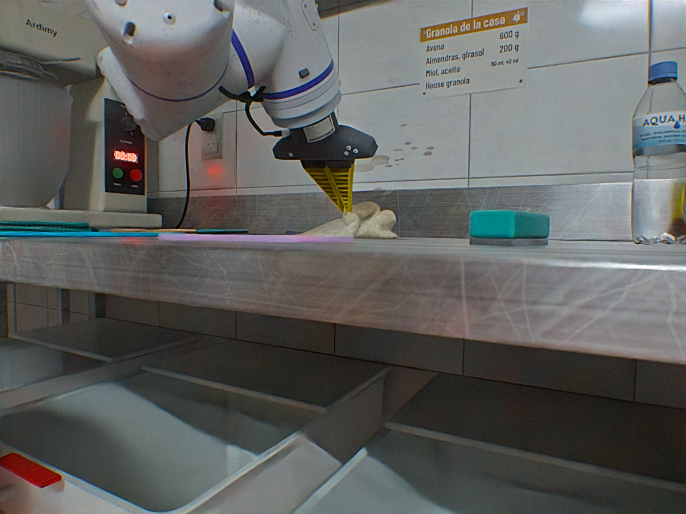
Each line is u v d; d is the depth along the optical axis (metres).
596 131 0.793
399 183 0.972
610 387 0.799
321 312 0.253
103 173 1.109
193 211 1.227
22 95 0.901
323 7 1.041
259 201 1.119
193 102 0.426
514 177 0.861
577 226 0.791
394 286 0.231
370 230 0.661
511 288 0.205
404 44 0.953
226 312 1.221
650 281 0.179
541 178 0.839
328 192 0.679
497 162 0.875
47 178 0.971
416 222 0.931
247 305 0.278
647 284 0.180
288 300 0.263
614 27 0.772
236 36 0.444
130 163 1.166
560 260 0.195
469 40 0.886
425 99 0.937
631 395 0.784
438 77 0.919
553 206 0.808
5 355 1.085
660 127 0.488
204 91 0.407
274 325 1.146
